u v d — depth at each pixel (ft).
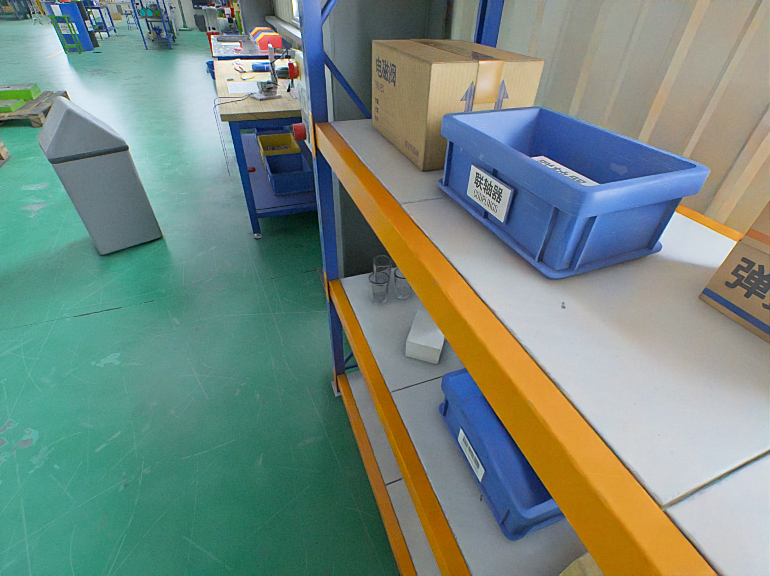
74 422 4.871
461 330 1.339
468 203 1.877
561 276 1.439
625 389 1.086
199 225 8.846
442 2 4.593
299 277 7.406
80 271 7.343
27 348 5.803
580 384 1.095
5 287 6.904
